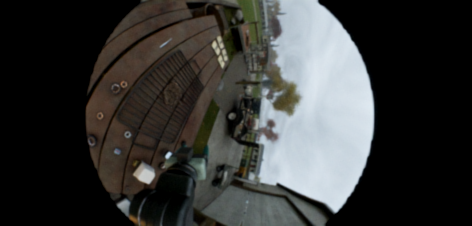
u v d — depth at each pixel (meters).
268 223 1.557
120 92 0.200
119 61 0.156
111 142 0.165
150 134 0.359
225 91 2.900
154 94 0.368
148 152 0.346
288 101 17.793
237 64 3.790
